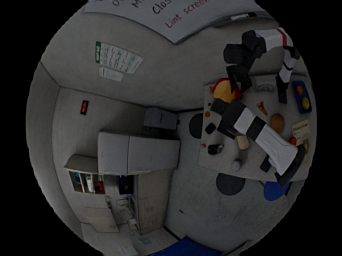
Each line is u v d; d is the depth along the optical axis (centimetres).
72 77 56.5
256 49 11.0
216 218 81.5
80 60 36.8
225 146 54.3
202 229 85.2
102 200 111.8
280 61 14.2
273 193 22.0
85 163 88.3
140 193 127.0
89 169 80.0
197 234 84.1
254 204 49.0
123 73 70.3
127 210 146.1
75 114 98.2
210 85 71.1
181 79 76.1
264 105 35.5
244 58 17.8
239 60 18.3
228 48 17.2
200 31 26.7
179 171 172.3
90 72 59.4
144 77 78.2
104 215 85.8
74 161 74.3
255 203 48.7
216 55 40.2
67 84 68.3
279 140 8.2
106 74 68.6
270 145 9.9
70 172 66.5
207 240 59.3
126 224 125.6
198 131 105.7
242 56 16.7
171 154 164.6
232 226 51.3
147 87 99.8
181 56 48.0
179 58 50.2
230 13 9.9
